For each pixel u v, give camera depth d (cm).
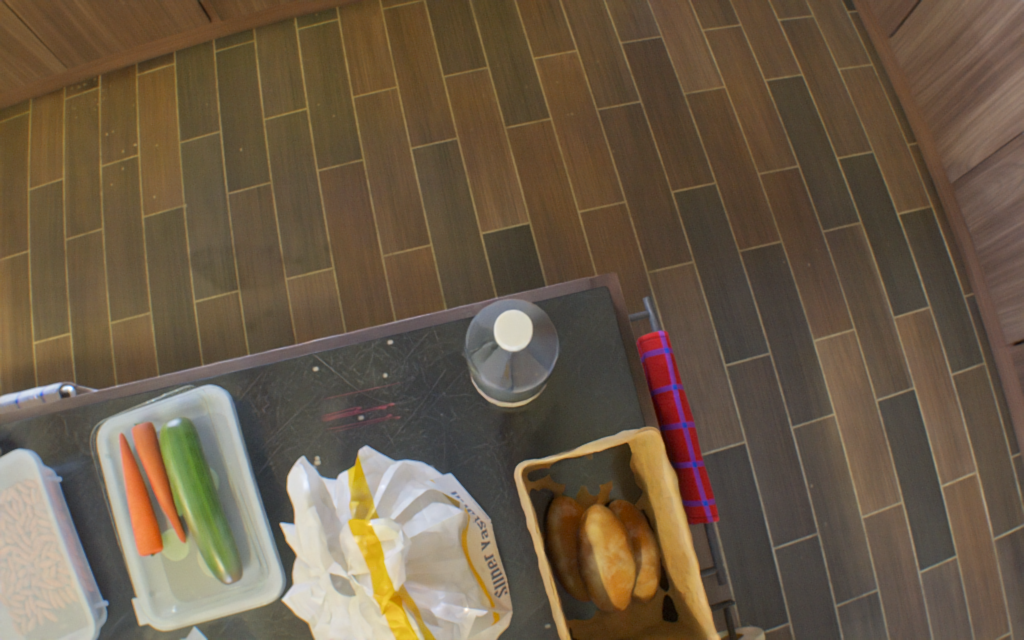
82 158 198.9
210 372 94.2
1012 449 178.9
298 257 191.4
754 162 199.2
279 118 201.5
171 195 195.8
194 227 193.4
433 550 70.5
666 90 204.3
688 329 187.3
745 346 186.2
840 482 177.4
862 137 201.8
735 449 179.7
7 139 200.9
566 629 68.3
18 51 173.8
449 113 201.9
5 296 188.2
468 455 89.3
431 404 90.8
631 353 95.7
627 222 194.3
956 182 179.7
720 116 202.5
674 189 196.8
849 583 170.9
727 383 183.9
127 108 202.9
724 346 186.2
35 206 195.1
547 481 88.5
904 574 171.1
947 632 166.7
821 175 198.5
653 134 200.9
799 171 198.6
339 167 197.7
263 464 88.7
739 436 180.5
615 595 77.5
